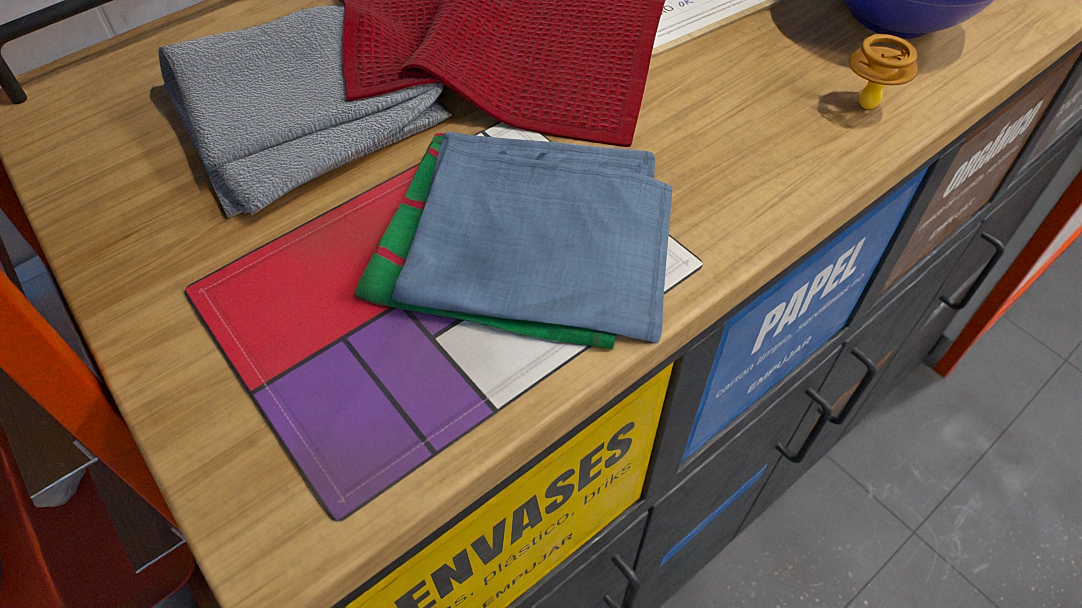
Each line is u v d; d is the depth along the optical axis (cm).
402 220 43.2
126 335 39.3
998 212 95.4
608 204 43.7
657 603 118.6
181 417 36.2
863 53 47.1
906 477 140.0
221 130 46.3
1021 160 83.9
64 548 62.5
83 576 61.0
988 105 53.1
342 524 32.9
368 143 46.4
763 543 132.6
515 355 38.3
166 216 44.8
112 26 57.3
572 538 59.1
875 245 63.4
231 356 38.3
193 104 47.7
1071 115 90.5
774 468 107.0
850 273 63.8
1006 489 138.1
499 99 50.4
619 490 59.0
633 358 38.3
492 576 51.5
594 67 53.4
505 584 55.0
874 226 59.1
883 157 47.7
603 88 51.8
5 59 53.6
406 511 33.3
